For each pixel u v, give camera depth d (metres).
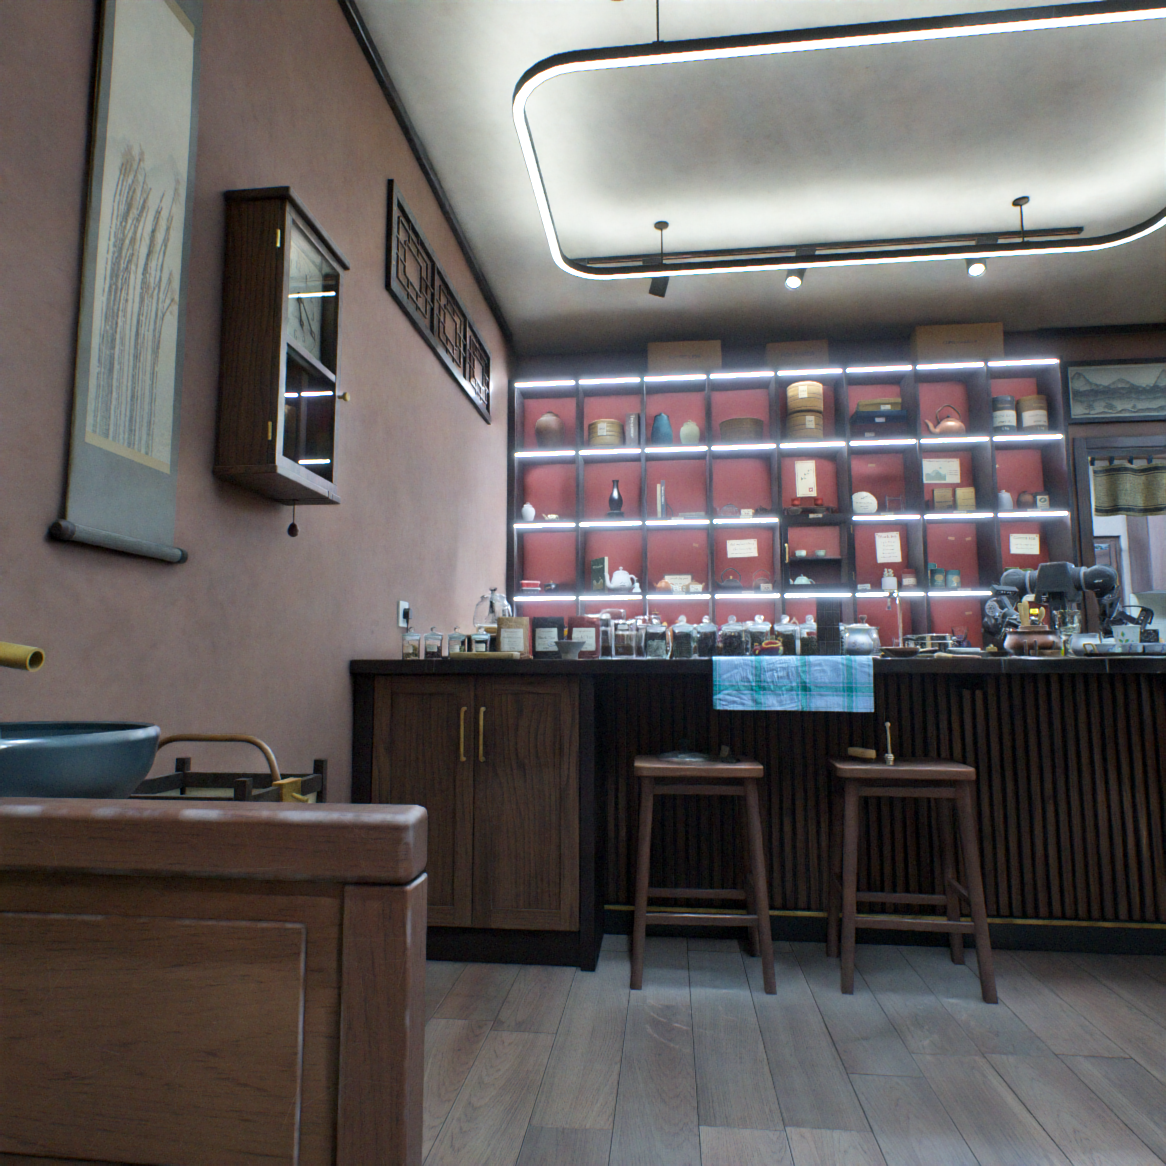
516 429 4.661
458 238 3.522
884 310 4.347
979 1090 1.547
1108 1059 1.669
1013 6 2.351
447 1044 1.738
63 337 1.220
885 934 2.360
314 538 2.077
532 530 4.743
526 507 4.589
